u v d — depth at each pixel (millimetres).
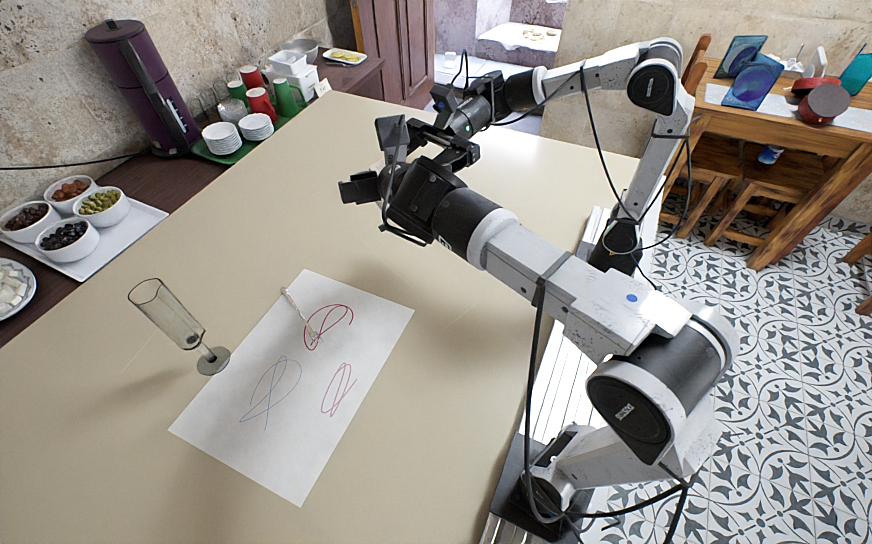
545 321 840
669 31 1935
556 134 2565
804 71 1770
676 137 589
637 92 553
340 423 718
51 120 1200
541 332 824
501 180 1137
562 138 2566
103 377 788
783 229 1862
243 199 1115
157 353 818
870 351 1773
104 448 702
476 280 914
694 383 251
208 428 719
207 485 660
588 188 1105
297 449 692
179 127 1313
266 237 1019
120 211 1184
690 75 1660
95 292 922
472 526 614
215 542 610
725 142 2020
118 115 1356
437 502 636
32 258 1132
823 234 2220
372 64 1847
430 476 660
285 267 954
